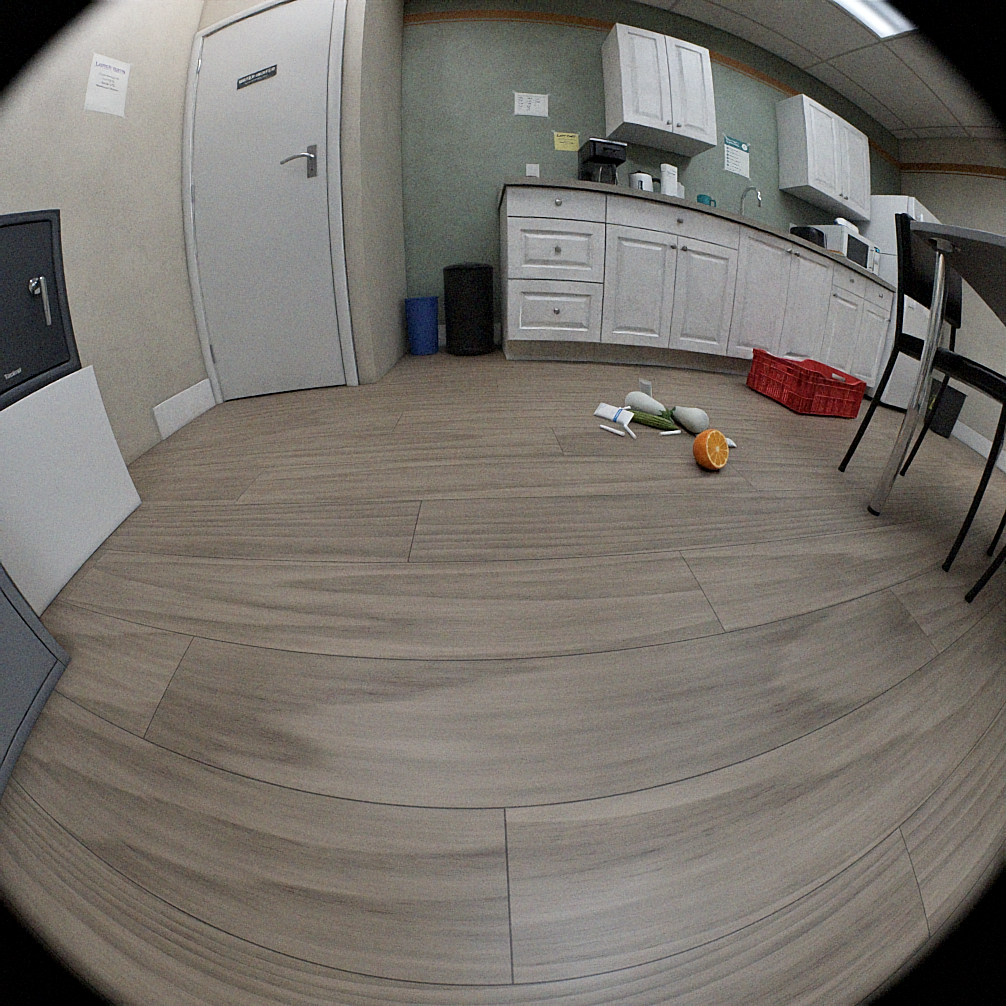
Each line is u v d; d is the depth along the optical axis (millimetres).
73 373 461
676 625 450
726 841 207
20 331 291
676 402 1274
